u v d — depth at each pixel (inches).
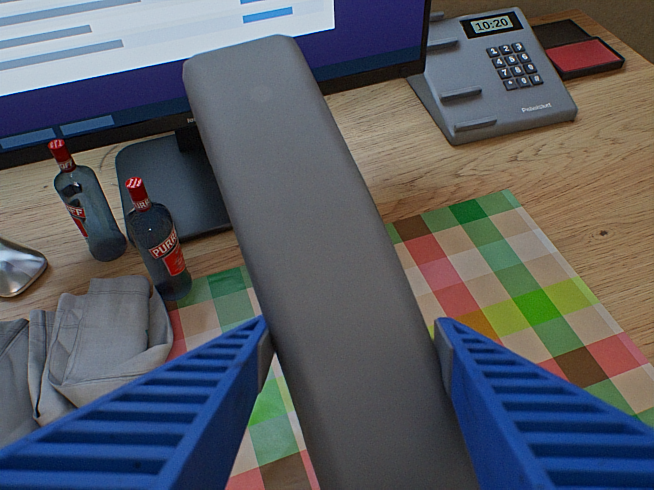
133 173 27.39
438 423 6.14
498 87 30.01
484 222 25.56
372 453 5.99
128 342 20.85
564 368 20.79
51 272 24.09
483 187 27.09
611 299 22.79
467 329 6.46
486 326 22.00
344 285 6.46
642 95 31.72
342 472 5.92
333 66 23.89
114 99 21.52
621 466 3.45
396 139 29.52
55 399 18.37
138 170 27.53
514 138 29.44
